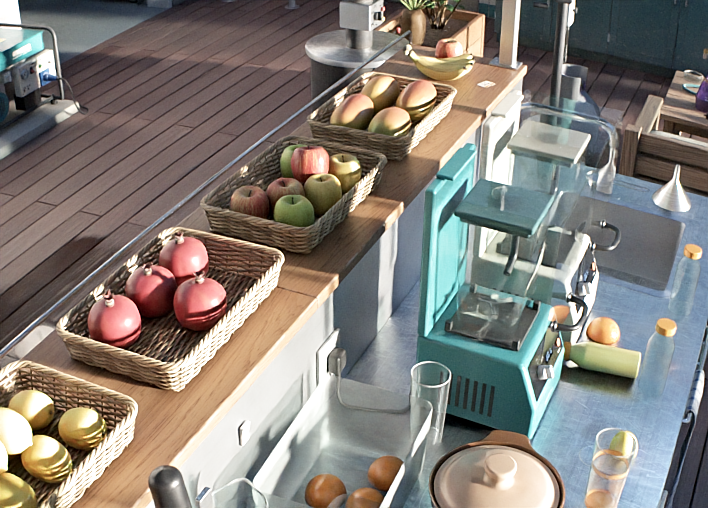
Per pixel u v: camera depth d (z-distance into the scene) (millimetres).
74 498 1241
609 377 1857
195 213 1854
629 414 1769
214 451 1445
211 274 1679
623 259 2500
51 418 1337
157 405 1407
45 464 1240
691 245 1946
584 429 1740
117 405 1409
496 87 2362
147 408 1402
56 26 6615
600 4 5501
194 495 1424
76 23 6637
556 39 3748
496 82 2390
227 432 1468
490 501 1431
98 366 1483
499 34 6030
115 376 1462
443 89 2211
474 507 1428
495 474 1429
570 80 4264
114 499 1259
